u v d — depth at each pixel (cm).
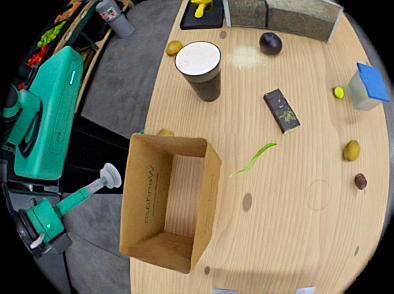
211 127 44.4
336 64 40.8
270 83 43.7
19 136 23.8
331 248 32.4
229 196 40.6
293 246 35.1
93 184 24.7
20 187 96.1
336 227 33.4
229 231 39.0
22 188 96.8
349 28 41.7
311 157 38.4
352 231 31.7
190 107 46.5
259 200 39.1
